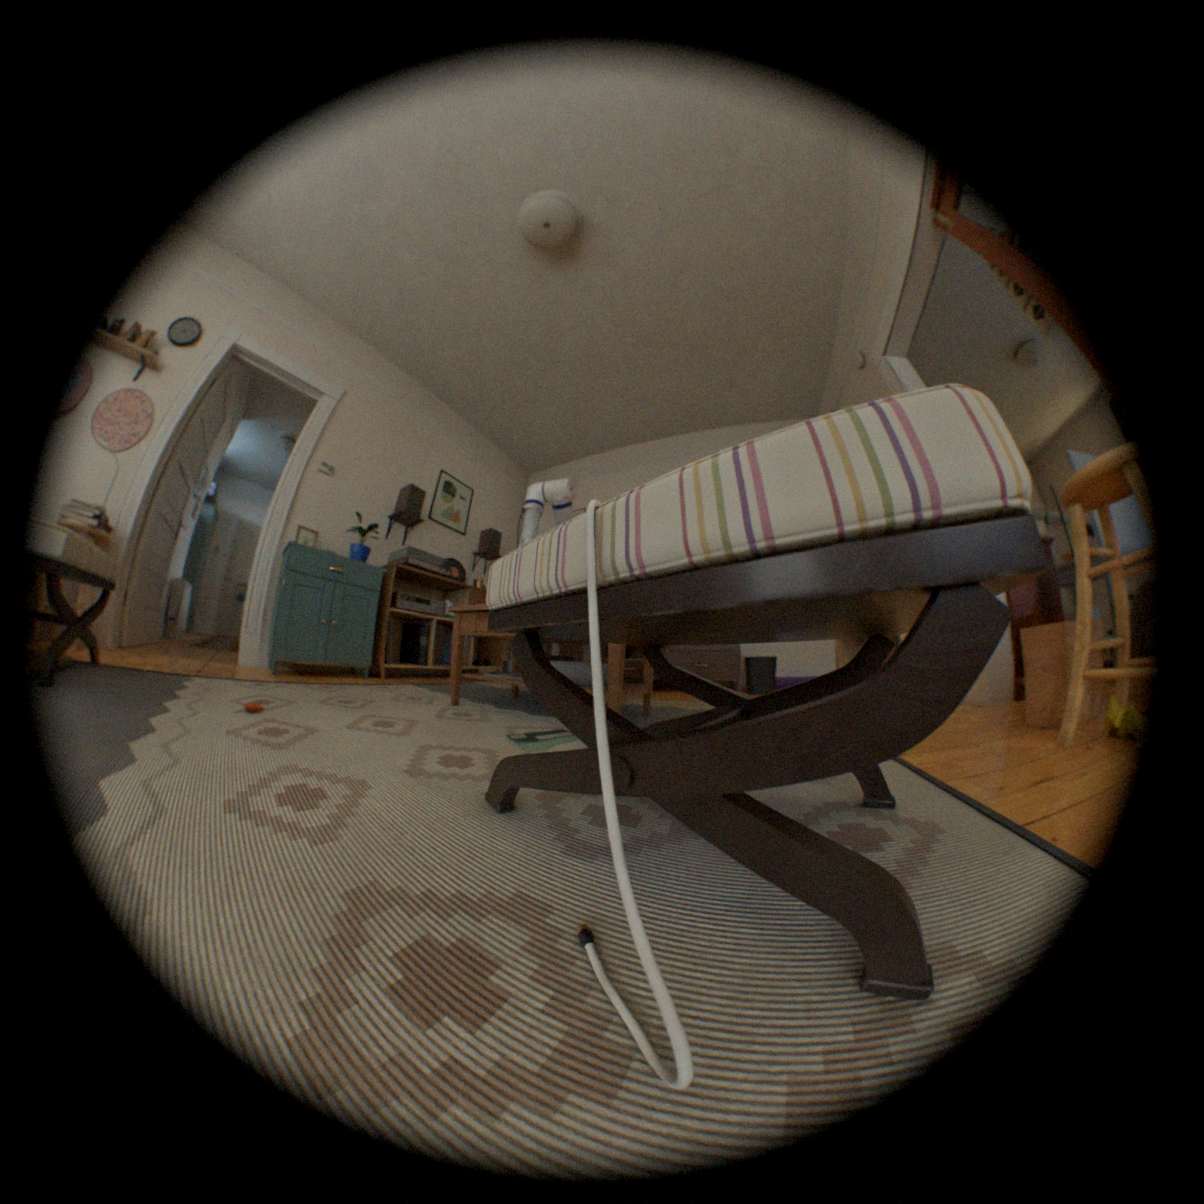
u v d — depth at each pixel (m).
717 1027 0.058
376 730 0.622
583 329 1.655
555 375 2.124
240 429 1.691
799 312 1.160
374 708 0.840
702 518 0.170
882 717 0.096
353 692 1.024
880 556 0.101
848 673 0.335
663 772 0.185
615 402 2.440
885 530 0.101
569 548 0.272
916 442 0.076
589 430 2.862
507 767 0.347
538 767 0.295
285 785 0.253
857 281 0.664
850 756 0.104
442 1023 0.055
